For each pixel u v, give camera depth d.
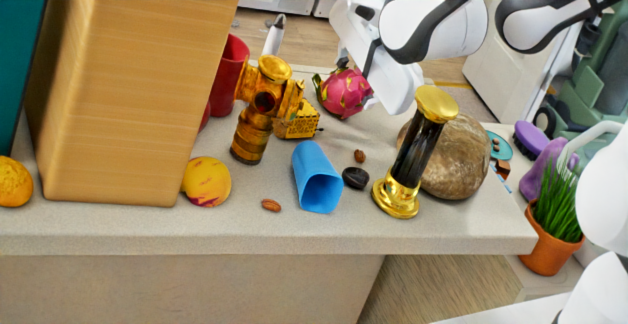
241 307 2.139
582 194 1.256
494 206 1.910
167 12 1.392
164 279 2.010
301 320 2.236
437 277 2.160
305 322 2.245
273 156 1.771
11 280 1.865
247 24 4.071
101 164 1.491
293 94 1.668
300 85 1.677
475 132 1.920
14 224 1.437
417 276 2.217
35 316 1.934
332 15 1.866
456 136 1.886
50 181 1.479
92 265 1.919
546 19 1.781
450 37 1.633
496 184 1.968
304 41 4.139
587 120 4.137
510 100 4.163
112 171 1.504
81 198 1.510
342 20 1.854
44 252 1.464
